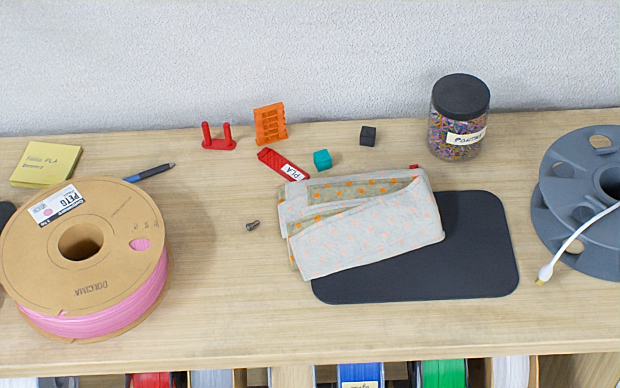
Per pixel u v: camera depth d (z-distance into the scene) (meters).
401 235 1.032
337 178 1.102
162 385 1.202
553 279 1.012
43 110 1.200
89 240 1.037
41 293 0.948
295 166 1.139
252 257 1.050
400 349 0.962
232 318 0.996
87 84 1.164
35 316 0.967
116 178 1.142
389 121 1.189
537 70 1.167
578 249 1.038
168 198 1.116
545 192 1.013
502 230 1.057
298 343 0.971
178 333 0.986
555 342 0.960
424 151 1.150
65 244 1.013
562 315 0.980
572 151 1.052
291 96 1.193
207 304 1.009
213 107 1.205
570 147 1.057
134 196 1.030
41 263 0.973
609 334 0.962
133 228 1.001
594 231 0.974
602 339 0.959
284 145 1.168
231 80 1.166
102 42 1.107
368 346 0.965
